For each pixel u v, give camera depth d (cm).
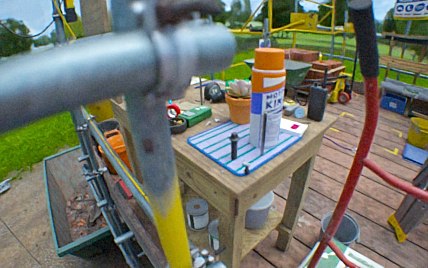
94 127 118.2
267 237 119.1
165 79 16.5
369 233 108.7
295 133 61.5
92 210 379.1
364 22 22.2
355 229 97.0
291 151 55.3
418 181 91.3
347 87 293.4
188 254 38.1
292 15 199.7
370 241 103.5
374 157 178.0
